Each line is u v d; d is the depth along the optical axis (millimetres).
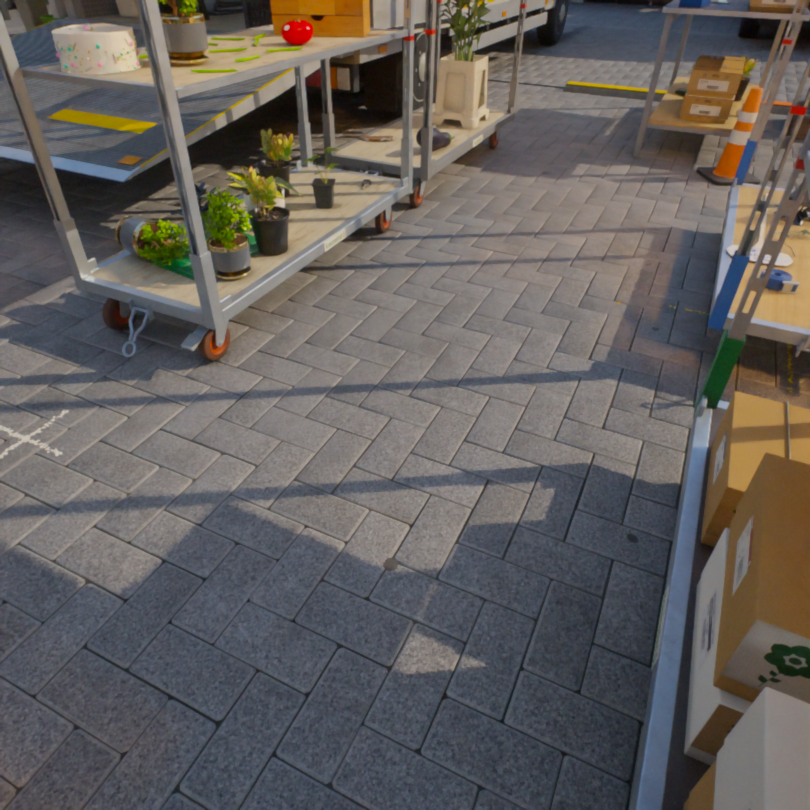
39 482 1485
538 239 2697
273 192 1926
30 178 3279
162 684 1091
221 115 2645
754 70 6169
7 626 1178
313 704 1066
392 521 1399
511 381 1840
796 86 5533
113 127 2629
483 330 2076
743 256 1649
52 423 1661
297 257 2045
